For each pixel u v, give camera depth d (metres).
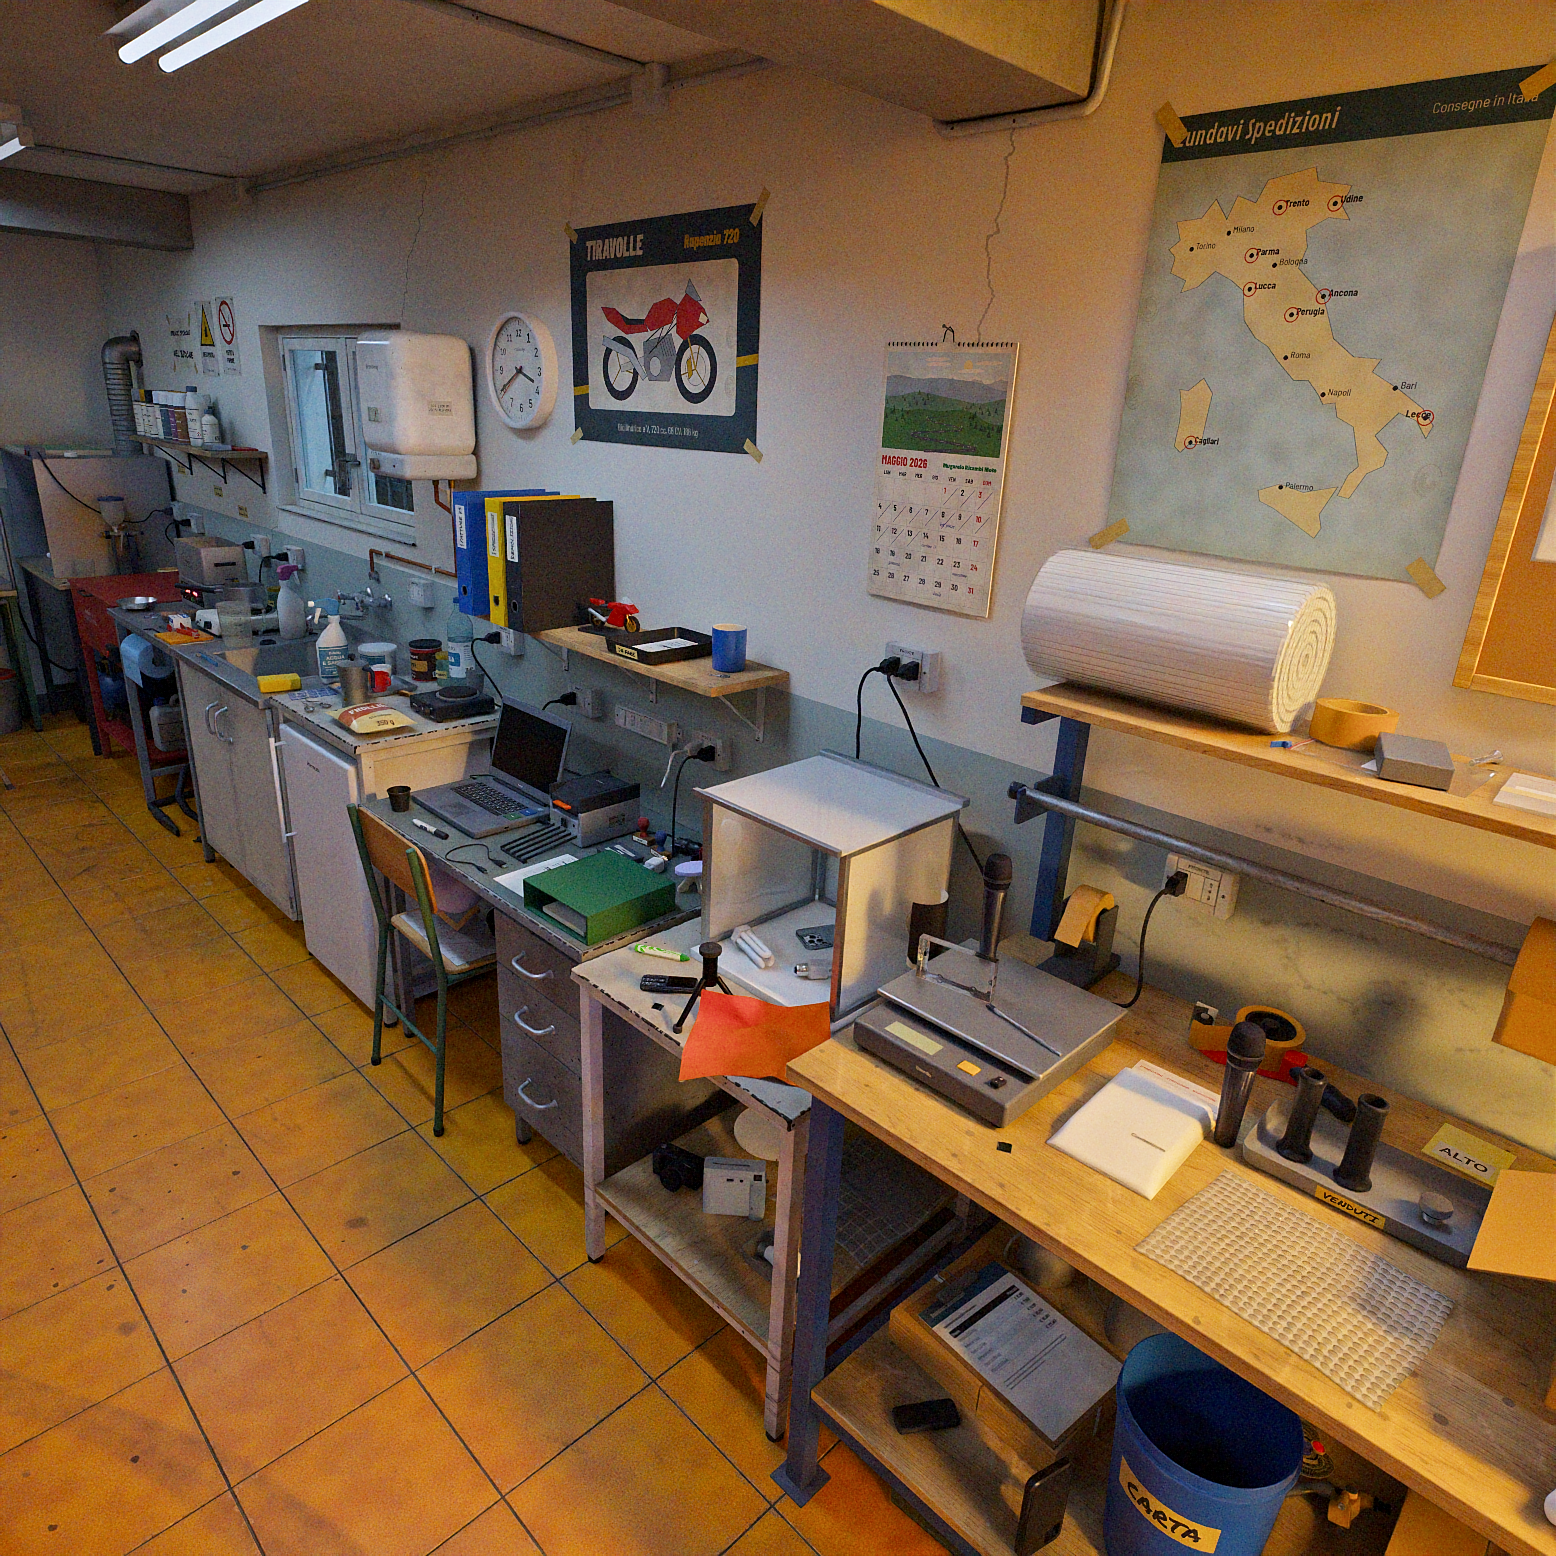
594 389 2.659
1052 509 1.825
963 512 1.942
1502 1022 1.294
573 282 2.629
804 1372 1.768
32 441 5.343
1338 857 1.606
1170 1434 1.612
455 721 3.034
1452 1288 1.214
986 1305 1.873
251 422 4.323
